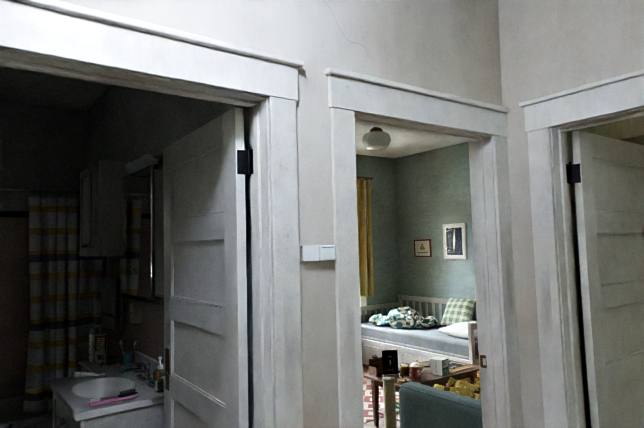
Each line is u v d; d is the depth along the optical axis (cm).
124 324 348.3
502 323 238.9
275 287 167.4
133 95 342.9
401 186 734.7
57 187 442.7
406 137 604.9
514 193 245.5
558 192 230.6
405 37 214.5
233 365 178.2
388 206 734.5
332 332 181.9
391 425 357.3
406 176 727.0
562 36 228.2
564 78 226.9
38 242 363.0
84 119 459.2
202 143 206.7
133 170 301.0
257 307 172.7
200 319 205.5
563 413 223.2
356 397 184.0
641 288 264.1
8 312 415.8
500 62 253.3
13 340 416.4
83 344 380.3
